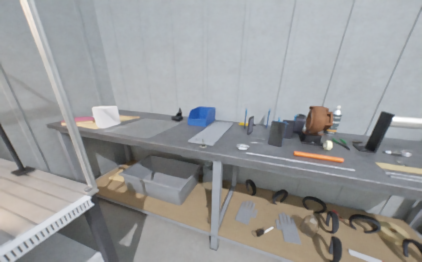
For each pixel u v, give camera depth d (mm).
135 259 1087
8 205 573
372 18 906
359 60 990
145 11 1317
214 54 1262
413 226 1161
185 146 883
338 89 1080
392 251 989
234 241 1056
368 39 943
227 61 1249
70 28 1320
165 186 1230
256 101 1288
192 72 1376
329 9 951
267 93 1238
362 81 1023
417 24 855
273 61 1145
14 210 552
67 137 1317
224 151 832
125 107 1785
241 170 1581
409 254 974
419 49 890
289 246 1007
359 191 1280
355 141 971
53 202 590
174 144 906
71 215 565
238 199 1387
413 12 849
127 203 1322
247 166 810
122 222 1359
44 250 929
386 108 1032
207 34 1219
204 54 1281
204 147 875
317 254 964
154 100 1618
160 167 1713
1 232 487
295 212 1263
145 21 1348
